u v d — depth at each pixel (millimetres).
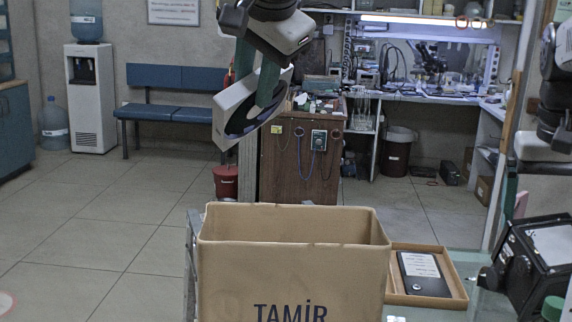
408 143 4280
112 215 3351
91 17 4233
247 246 531
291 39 536
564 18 1877
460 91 4232
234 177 3630
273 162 3298
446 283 883
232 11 482
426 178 4399
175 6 4423
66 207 3435
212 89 4530
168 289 2543
